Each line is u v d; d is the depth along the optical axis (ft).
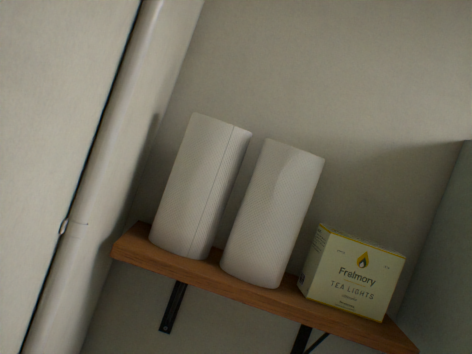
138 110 2.517
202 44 3.472
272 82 3.503
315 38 3.492
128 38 1.840
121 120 1.859
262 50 3.487
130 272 3.564
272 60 3.493
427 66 3.527
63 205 1.777
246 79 3.497
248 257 2.933
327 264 3.052
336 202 3.573
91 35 1.432
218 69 3.487
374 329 2.932
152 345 3.604
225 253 3.038
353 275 3.075
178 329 3.601
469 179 3.291
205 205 2.973
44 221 1.622
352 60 3.509
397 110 3.541
